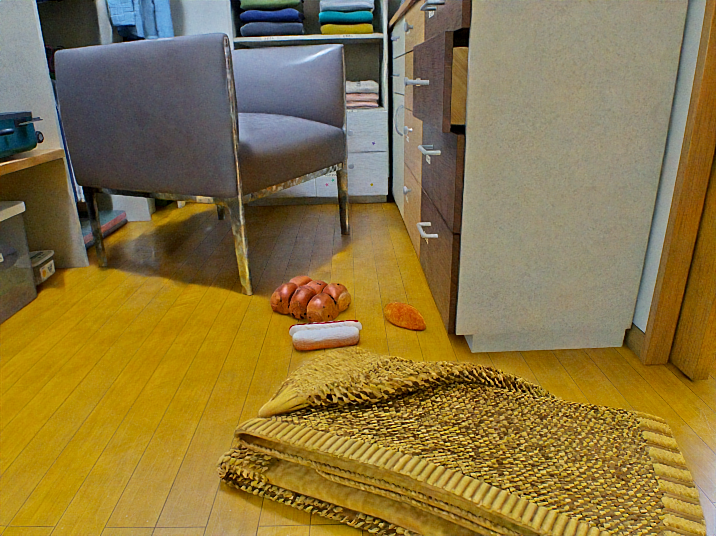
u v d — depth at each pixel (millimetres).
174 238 2048
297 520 717
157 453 853
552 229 1041
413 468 650
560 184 1007
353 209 2428
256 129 1498
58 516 722
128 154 1477
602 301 1105
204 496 761
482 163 989
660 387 997
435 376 825
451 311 1108
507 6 886
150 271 1693
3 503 744
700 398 956
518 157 986
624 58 921
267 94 1820
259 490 756
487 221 1032
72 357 1162
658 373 1044
